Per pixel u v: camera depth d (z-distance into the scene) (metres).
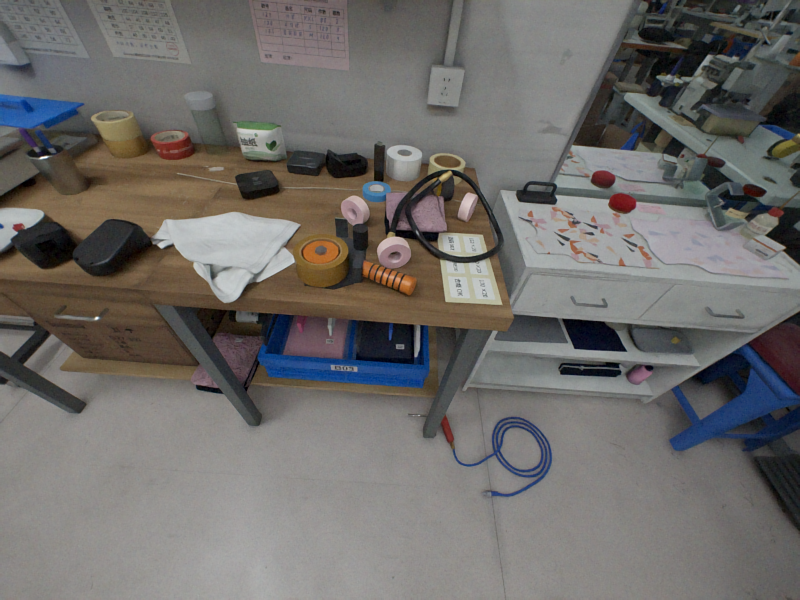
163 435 1.162
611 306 0.913
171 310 0.677
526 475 1.153
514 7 0.752
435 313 0.614
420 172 0.982
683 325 0.964
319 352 1.159
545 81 0.860
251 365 1.125
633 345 1.180
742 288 0.837
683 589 0.977
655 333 1.207
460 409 1.308
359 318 0.636
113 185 0.818
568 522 1.072
